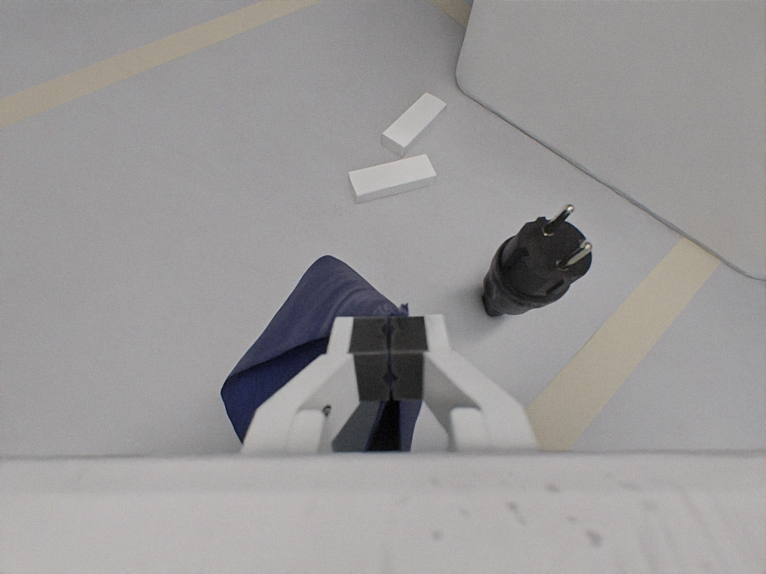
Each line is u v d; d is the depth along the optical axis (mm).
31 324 202
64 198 237
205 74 293
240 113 278
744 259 240
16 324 202
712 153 211
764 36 166
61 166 247
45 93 272
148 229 232
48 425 183
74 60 289
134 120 268
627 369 216
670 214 253
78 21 308
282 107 284
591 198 268
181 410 190
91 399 189
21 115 262
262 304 217
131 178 247
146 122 268
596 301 233
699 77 191
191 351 203
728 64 180
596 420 203
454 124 289
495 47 256
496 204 260
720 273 249
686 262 250
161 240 229
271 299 218
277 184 253
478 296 229
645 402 209
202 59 300
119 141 259
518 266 156
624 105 225
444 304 225
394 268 233
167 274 220
